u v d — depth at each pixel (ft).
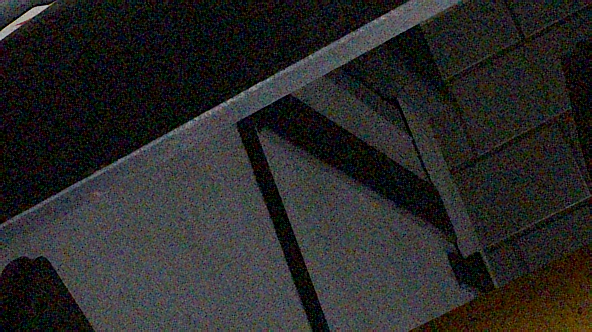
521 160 12.295
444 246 8.875
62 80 1.632
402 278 7.881
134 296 5.155
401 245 8.134
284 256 6.552
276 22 1.547
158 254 5.469
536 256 12.081
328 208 7.358
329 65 1.550
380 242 7.834
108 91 1.607
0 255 4.521
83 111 1.613
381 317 7.303
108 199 5.321
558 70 12.336
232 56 1.558
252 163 6.708
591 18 12.321
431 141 9.788
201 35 1.578
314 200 7.232
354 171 7.826
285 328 6.191
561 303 1.626
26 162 1.627
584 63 0.357
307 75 1.553
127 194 5.473
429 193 8.922
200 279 5.686
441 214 8.941
